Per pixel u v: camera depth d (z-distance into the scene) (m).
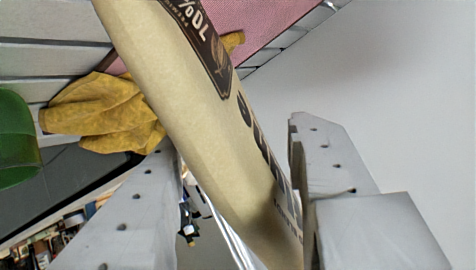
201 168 0.062
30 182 1.169
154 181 0.073
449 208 0.313
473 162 0.308
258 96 0.474
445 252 0.307
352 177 0.068
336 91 0.411
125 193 0.068
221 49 0.092
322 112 0.417
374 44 0.391
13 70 0.191
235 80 0.092
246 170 0.069
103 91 0.259
